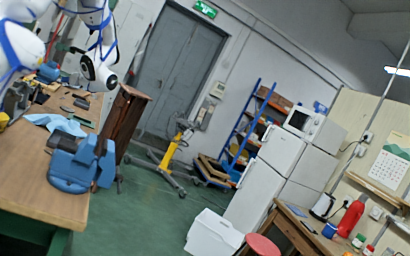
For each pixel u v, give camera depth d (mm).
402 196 1875
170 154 3547
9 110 985
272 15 4273
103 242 1874
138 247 2019
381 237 1906
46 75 1671
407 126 2030
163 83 4306
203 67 4414
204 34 4249
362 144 2368
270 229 2473
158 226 2436
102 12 900
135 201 2654
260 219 2393
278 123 4466
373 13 4291
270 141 2650
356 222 1976
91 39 3222
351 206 2054
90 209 2161
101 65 1080
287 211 2053
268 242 2000
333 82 5042
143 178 3252
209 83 4328
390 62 5361
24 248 1452
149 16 3339
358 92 2601
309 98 4984
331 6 4532
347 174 2312
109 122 2558
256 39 4324
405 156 1963
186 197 3342
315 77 4883
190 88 4457
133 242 2047
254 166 2726
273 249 1923
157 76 4244
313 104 5053
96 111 1758
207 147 4668
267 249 1880
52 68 1688
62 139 814
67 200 754
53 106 1429
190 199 3343
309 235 1791
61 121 1148
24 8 624
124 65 3441
